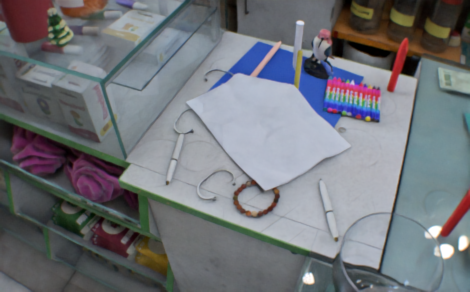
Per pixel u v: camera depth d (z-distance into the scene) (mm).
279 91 689
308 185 592
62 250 1319
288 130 654
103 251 1143
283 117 674
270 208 556
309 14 1791
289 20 1856
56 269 1452
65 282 1418
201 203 573
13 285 1399
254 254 643
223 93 708
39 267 1455
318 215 557
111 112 553
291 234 538
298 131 651
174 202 575
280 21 1880
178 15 645
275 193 576
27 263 1464
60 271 1447
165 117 690
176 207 584
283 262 623
